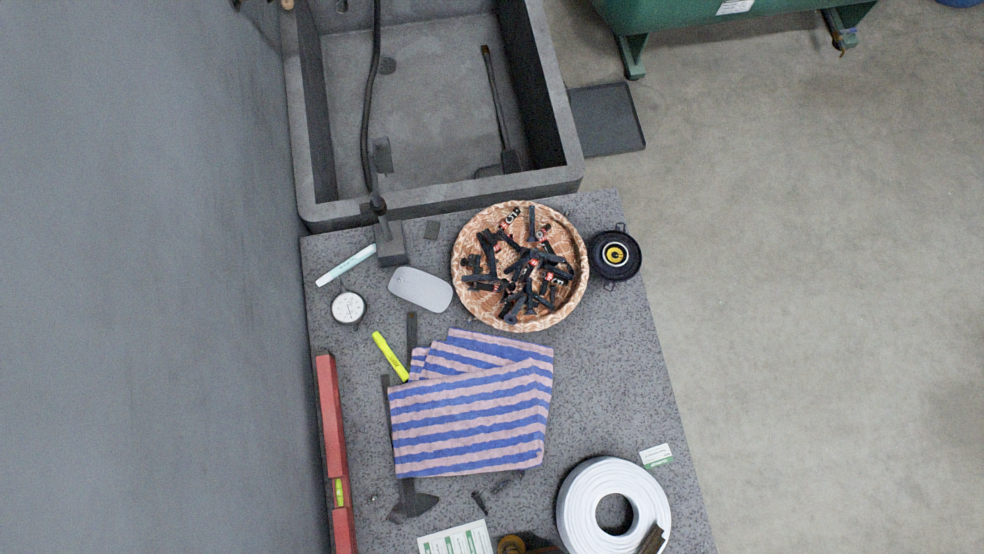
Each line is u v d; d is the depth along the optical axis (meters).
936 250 2.054
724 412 1.874
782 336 1.952
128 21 0.540
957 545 1.766
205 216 0.651
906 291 2.007
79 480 0.365
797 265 2.029
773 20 2.343
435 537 0.938
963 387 1.910
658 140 2.168
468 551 0.932
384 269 1.073
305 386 0.969
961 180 2.139
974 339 1.959
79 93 0.438
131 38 0.541
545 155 1.347
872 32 2.332
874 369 1.923
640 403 1.008
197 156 0.656
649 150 2.155
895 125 2.205
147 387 0.464
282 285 0.932
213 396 0.590
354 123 1.529
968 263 2.041
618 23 1.942
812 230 2.069
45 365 0.351
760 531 1.768
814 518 1.782
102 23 0.491
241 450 0.640
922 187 2.128
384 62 1.587
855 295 1.999
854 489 1.809
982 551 1.763
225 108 0.788
